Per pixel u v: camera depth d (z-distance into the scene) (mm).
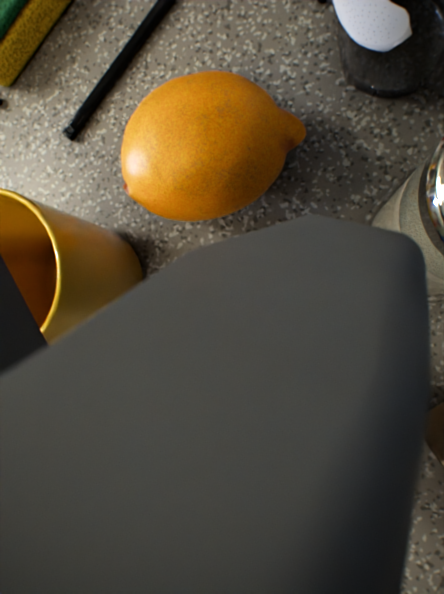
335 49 246
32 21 275
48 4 274
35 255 268
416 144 235
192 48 267
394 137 238
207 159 195
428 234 126
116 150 280
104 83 274
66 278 183
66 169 289
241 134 194
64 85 290
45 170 293
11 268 253
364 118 242
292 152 251
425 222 124
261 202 256
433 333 232
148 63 275
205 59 265
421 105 234
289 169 252
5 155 301
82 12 287
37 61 295
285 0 253
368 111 241
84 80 286
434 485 232
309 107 249
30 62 297
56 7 280
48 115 293
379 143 240
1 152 302
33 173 295
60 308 183
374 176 240
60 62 291
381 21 165
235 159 196
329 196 246
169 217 230
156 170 202
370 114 241
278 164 213
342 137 244
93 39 284
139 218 275
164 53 272
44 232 258
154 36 274
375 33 175
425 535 233
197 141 193
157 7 265
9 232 237
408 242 50
